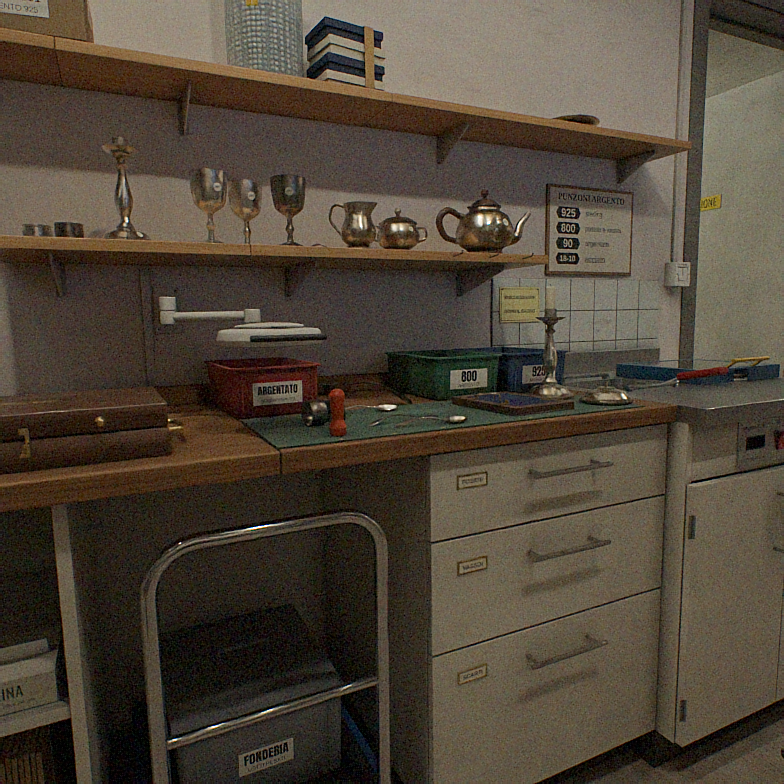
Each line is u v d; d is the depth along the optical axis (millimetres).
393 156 1534
